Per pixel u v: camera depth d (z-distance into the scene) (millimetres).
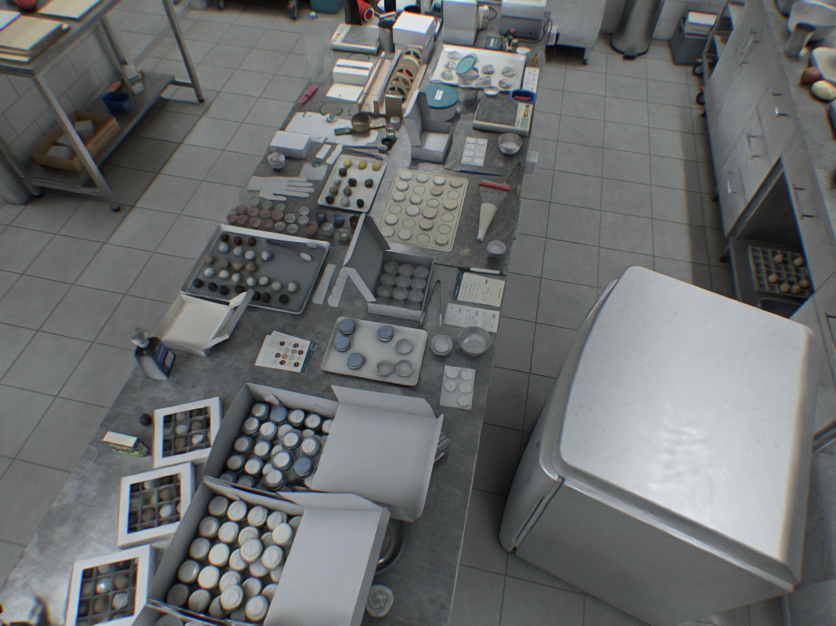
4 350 2618
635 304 1626
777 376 1490
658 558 1476
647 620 1929
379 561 1267
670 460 1347
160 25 4407
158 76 3703
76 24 2654
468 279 1761
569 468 1353
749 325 1588
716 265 3007
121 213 3165
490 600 2028
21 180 3156
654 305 1625
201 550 1245
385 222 1903
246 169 3405
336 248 1832
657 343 1547
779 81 2611
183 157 3462
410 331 1636
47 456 2319
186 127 3641
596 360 1511
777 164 2507
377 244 1723
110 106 3442
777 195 2634
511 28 2617
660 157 3540
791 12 2644
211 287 1693
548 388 2547
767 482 1319
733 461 1348
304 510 1256
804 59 2577
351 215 1924
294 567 1144
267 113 3745
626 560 1595
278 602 1110
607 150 3572
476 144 2164
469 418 1481
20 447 2340
